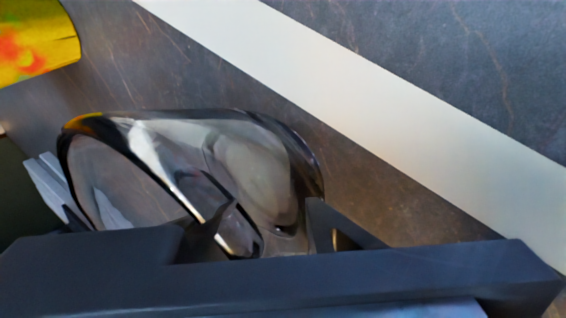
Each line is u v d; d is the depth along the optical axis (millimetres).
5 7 190
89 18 208
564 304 113
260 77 144
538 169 96
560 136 88
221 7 137
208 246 66
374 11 101
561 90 83
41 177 443
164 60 182
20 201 1972
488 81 92
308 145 149
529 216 105
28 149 578
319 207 90
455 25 90
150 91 210
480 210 114
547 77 83
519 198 104
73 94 297
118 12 185
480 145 102
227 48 147
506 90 90
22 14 197
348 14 106
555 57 80
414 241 140
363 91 117
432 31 94
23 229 2132
